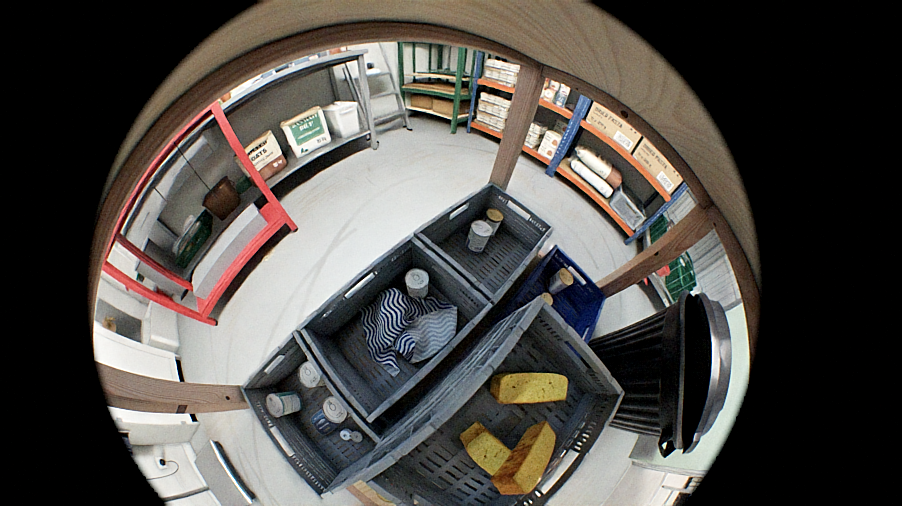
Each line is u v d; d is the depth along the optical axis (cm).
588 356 23.6
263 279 83.8
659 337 23.2
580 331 52.9
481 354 31.9
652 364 22.4
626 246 98.0
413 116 166.8
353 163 121.6
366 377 53.7
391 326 53.5
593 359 23.1
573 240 95.3
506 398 27.0
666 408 12.8
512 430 28.3
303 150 95.7
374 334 57.3
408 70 109.7
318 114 79.9
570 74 14.4
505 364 33.6
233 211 82.0
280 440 53.2
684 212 44.5
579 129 88.2
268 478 41.8
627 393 28.1
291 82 61.0
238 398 31.0
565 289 63.9
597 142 86.2
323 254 89.0
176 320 67.6
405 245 52.3
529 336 35.6
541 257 72.7
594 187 99.6
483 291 45.8
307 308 78.1
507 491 15.6
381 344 53.7
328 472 35.0
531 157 133.3
